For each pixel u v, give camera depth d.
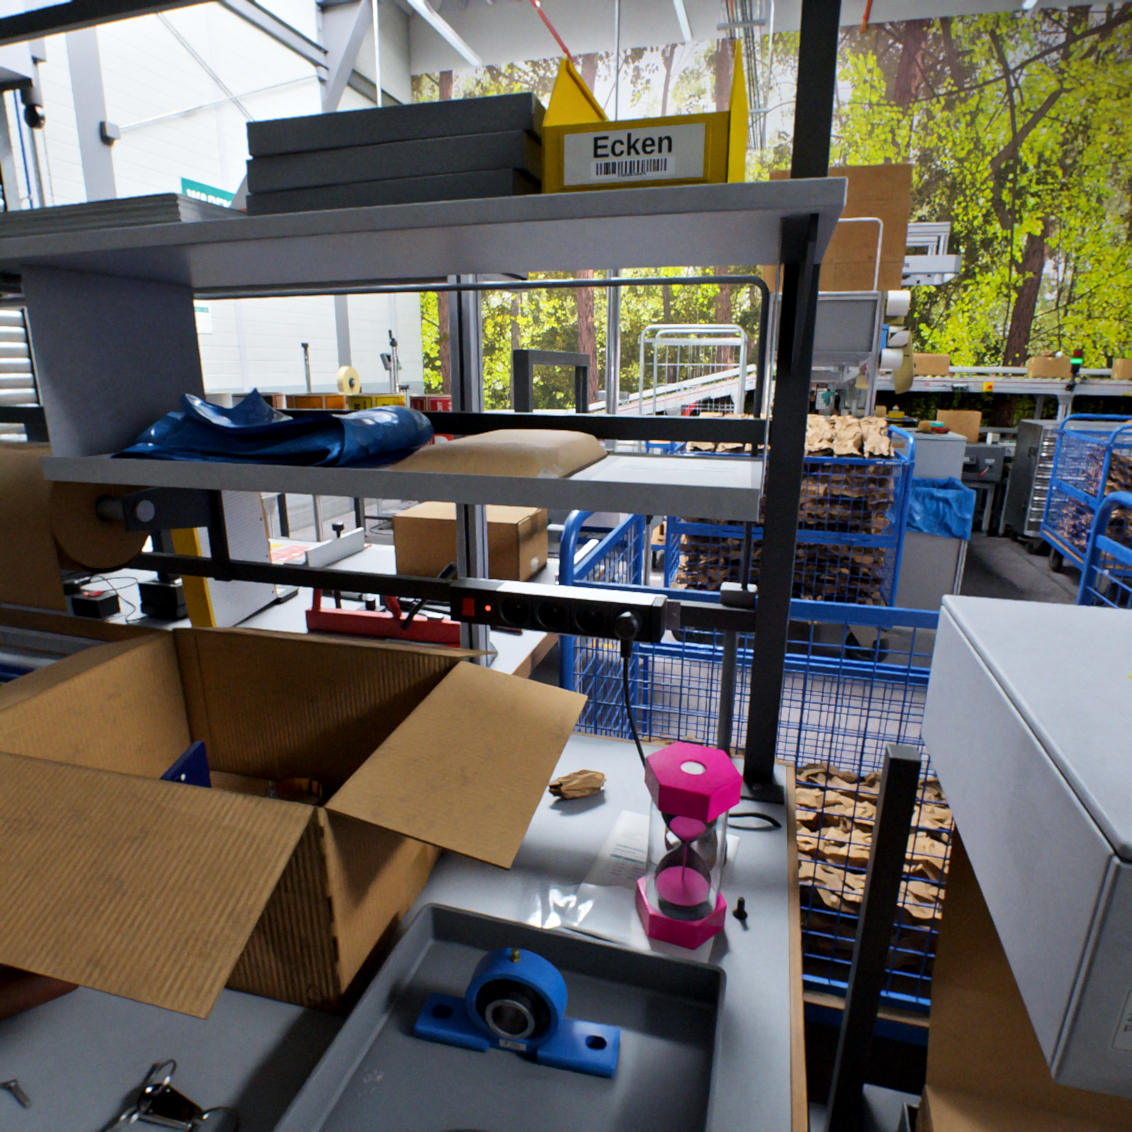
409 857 0.706
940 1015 0.934
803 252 0.639
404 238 0.627
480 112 0.586
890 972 1.216
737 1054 0.563
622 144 0.544
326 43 5.985
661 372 7.477
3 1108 0.509
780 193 0.502
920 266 4.683
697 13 6.518
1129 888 0.433
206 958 0.456
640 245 0.661
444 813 0.561
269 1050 0.563
